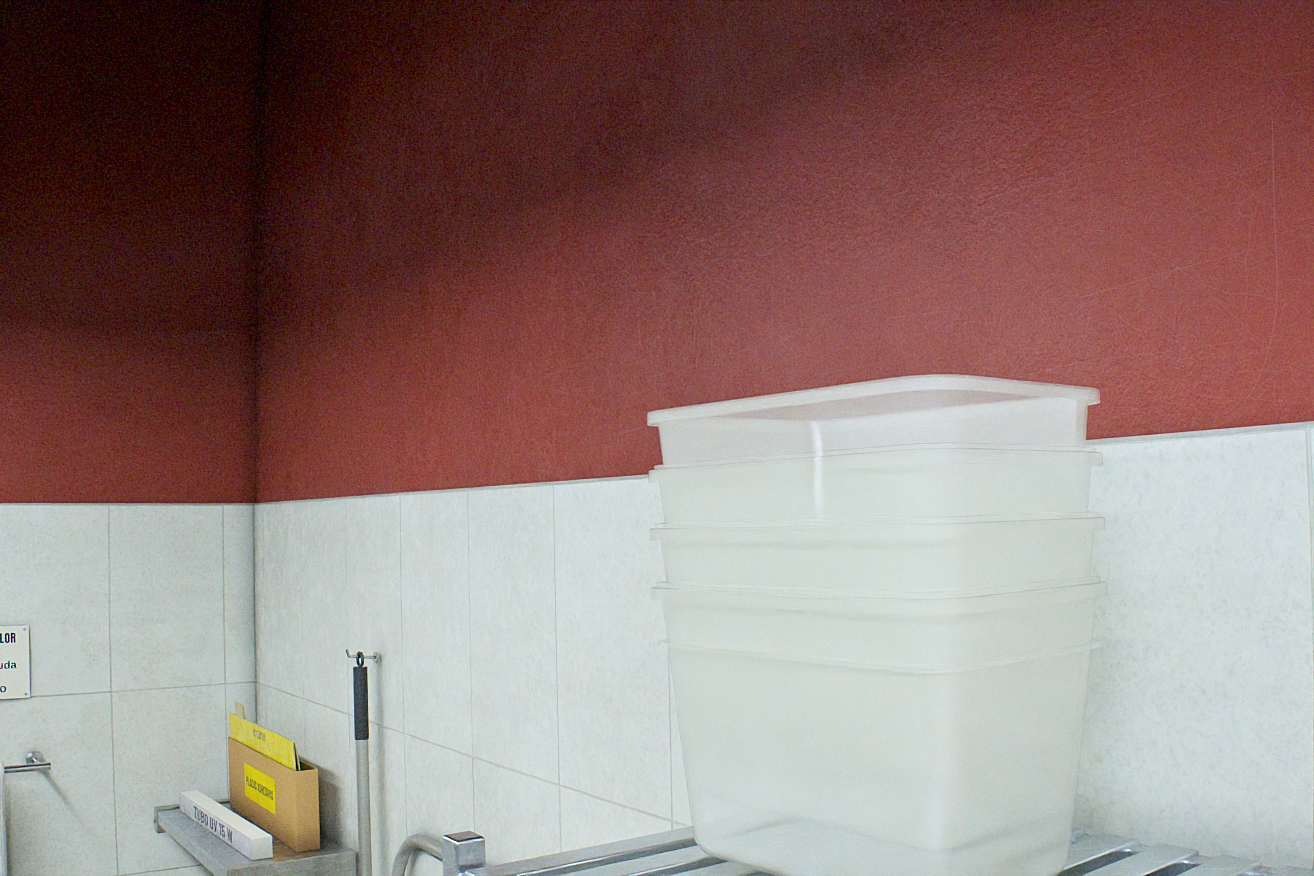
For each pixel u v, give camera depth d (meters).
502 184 1.743
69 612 2.409
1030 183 0.982
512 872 0.828
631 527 1.437
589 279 1.542
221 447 2.634
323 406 2.325
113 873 2.411
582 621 1.521
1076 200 0.944
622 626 1.447
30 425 2.398
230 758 2.463
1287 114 0.794
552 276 1.618
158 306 2.573
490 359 1.757
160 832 2.410
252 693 2.624
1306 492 0.774
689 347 1.364
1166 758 0.854
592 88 1.549
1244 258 0.823
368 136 2.179
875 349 1.127
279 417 2.547
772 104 1.255
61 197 2.463
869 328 1.134
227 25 2.702
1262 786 0.789
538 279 1.649
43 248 2.436
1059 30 0.957
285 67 2.606
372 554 2.086
